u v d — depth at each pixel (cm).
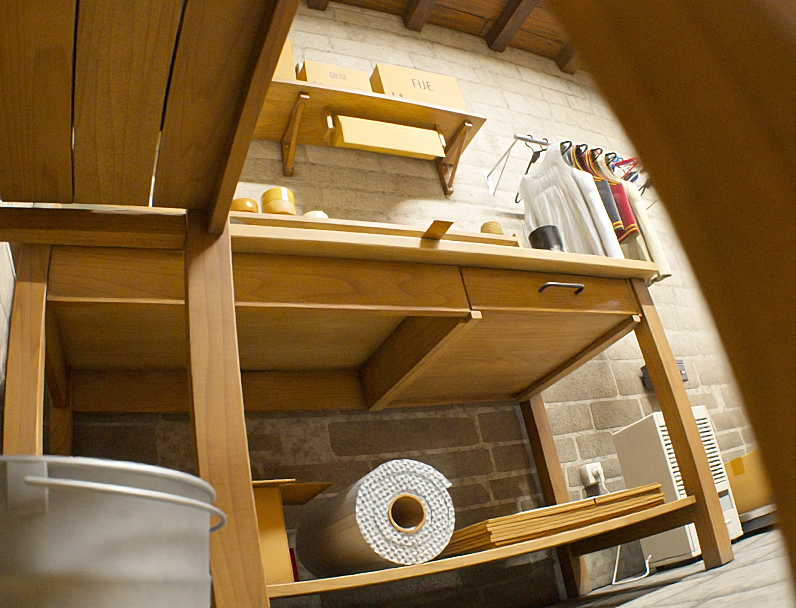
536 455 193.1
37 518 31.5
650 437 176.1
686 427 139.1
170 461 150.1
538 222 233.0
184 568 38.8
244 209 181.3
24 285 91.5
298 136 207.7
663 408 145.7
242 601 66.4
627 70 11.2
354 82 213.5
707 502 129.9
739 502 180.5
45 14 53.0
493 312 133.5
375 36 281.9
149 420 152.8
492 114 286.0
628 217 209.0
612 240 195.7
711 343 271.0
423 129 221.2
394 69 226.3
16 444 79.1
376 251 123.6
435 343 139.6
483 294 133.4
